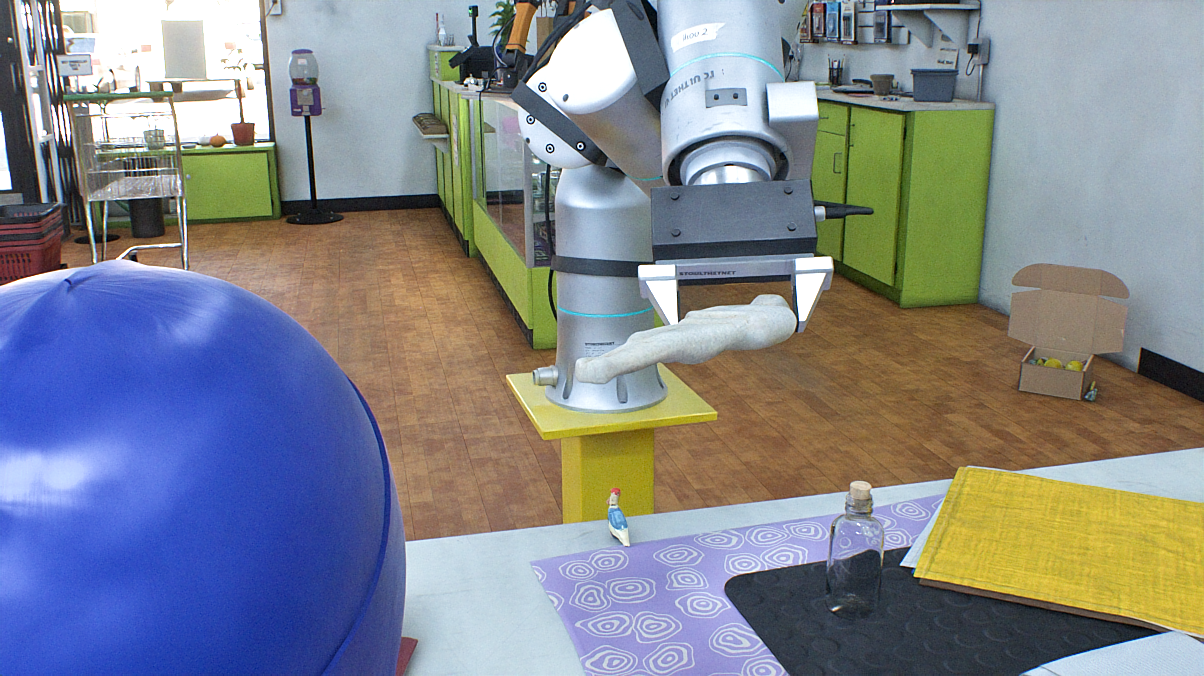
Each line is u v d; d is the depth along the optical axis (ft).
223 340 0.825
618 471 4.456
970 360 13.014
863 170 16.001
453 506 9.172
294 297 16.389
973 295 15.661
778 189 2.428
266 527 0.743
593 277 4.174
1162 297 11.981
